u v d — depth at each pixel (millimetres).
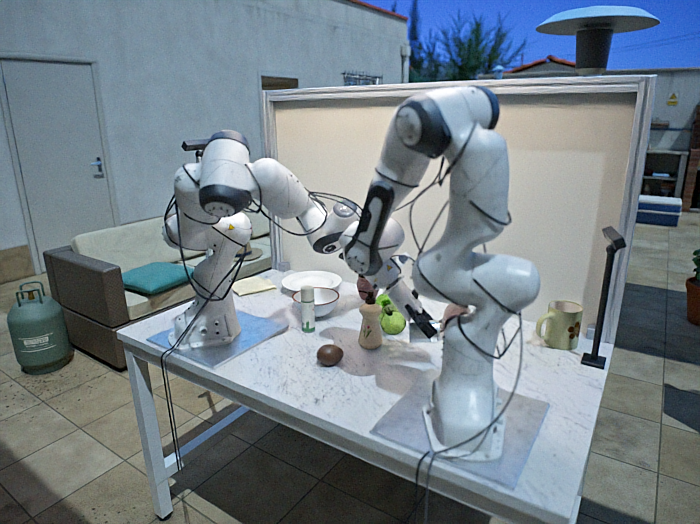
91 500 1835
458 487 921
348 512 1783
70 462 2043
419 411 1081
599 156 1325
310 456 2087
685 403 2405
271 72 6762
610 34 3196
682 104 7381
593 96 1295
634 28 3309
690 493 1821
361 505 1816
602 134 1306
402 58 9827
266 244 4037
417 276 958
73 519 1743
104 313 2668
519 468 898
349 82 8274
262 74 6624
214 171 1058
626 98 1252
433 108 807
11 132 4166
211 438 1884
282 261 2119
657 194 7856
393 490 1888
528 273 890
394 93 1582
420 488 1896
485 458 915
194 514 1775
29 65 4208
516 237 1517
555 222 1438
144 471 1996
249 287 1833
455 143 829
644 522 1698
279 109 1921
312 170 1906
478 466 907
